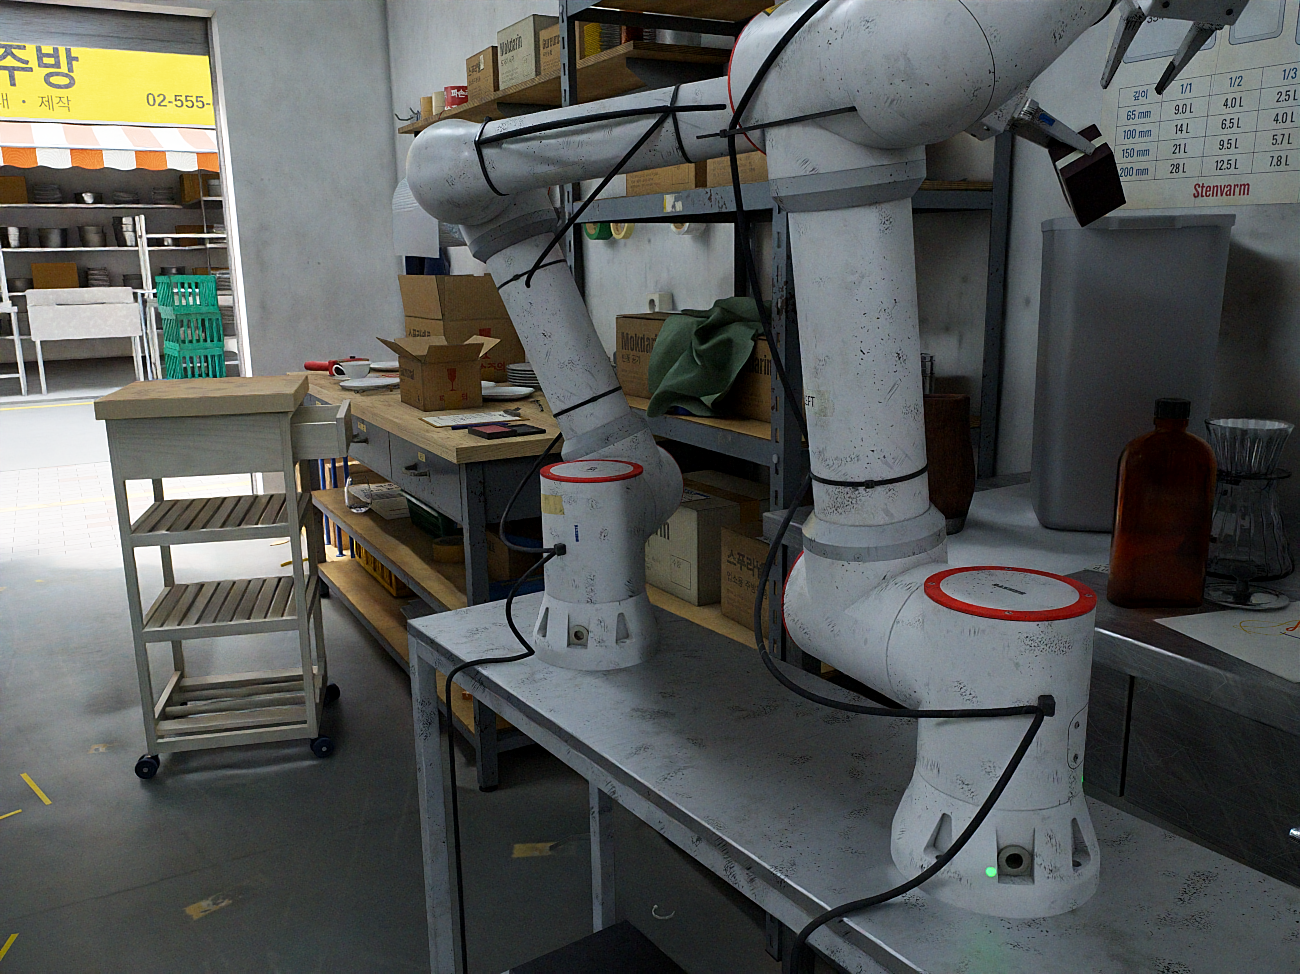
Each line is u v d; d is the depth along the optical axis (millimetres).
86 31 4309
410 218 3642
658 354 2084
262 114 4491
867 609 823
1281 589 1151
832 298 783
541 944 1931
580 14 2182
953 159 1921
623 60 2437
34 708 2988
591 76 2649
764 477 2562
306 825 2349
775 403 1676
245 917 2024
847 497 826
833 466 826
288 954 1914
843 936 738
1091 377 1329
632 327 2213
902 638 784
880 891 766
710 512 2119
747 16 2309
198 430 2436
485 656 1227
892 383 797
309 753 2690
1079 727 737
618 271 3081
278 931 1980
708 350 1947
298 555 2546
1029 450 1850
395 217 3782
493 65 3069
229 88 4412
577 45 2611
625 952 1402
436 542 2934
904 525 824
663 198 1900
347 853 2236
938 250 1979
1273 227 1440
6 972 1877
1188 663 962
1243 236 1477
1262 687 904
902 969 695
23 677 3213
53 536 4862
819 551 846
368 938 1956
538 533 2702
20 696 3072
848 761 962
